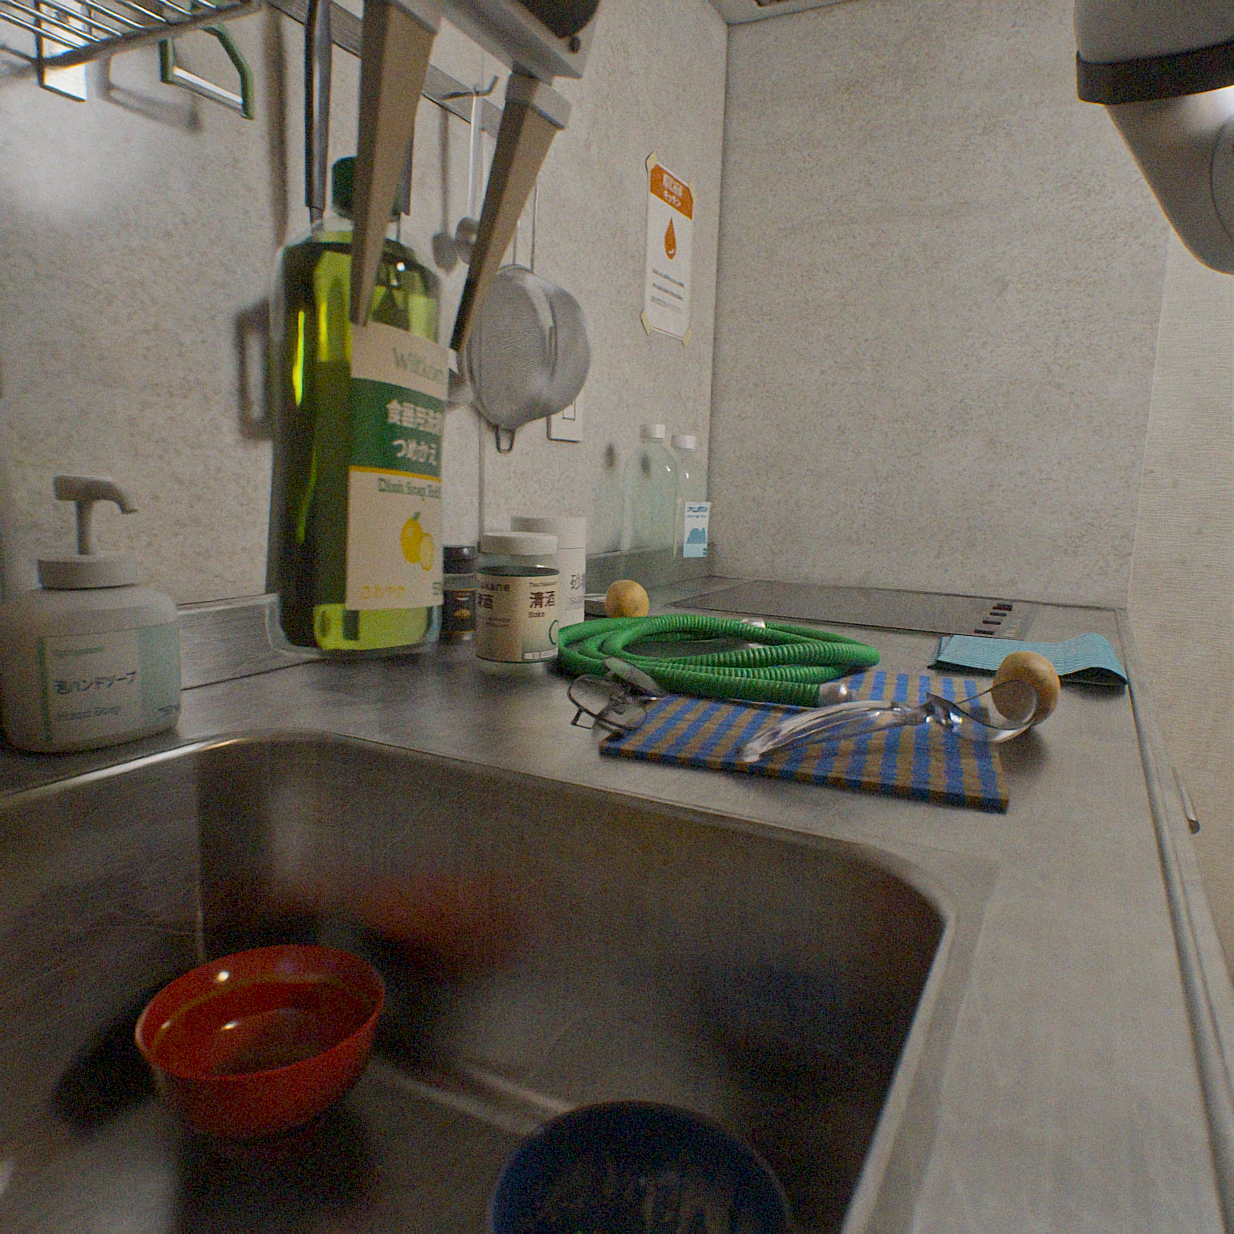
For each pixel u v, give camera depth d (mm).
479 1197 416
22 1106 419
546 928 458
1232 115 491
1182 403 1129
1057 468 1197
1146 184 1116
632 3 1073
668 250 1220
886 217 1260
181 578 610
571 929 451
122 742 484
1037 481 1210
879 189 1260
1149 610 1172
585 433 1072
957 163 1211
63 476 466
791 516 1372
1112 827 410
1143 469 1157
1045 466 1204
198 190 594
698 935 418
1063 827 408
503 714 569
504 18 343
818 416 1336
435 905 490
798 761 478
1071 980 280
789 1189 403
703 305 1345
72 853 434
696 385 1350
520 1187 362
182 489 605
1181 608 1155
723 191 1363
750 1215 361
